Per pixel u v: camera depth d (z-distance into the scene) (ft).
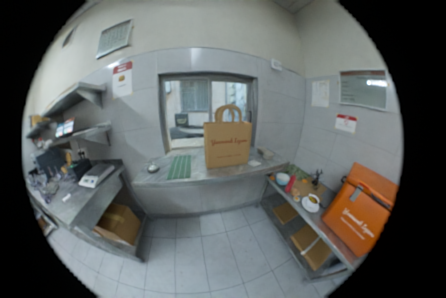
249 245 2.163
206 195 3.150
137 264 1.163
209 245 2.297
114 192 1.683
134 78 1.567
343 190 0.751
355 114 0.909
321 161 2.224
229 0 0.986
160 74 1.720
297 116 2.795
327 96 1.698
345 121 1.269
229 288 0.880
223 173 1.636
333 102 1.546
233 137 1.654
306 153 2.904
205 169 1.767
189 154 2.404
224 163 1.807
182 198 3.014
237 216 3.425
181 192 2.907
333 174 1.706
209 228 2.960
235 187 3.277
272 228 2.592
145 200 2.792
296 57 1.967
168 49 1.496
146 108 1.896
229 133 1.617
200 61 1.760
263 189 3.309
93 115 1.510
